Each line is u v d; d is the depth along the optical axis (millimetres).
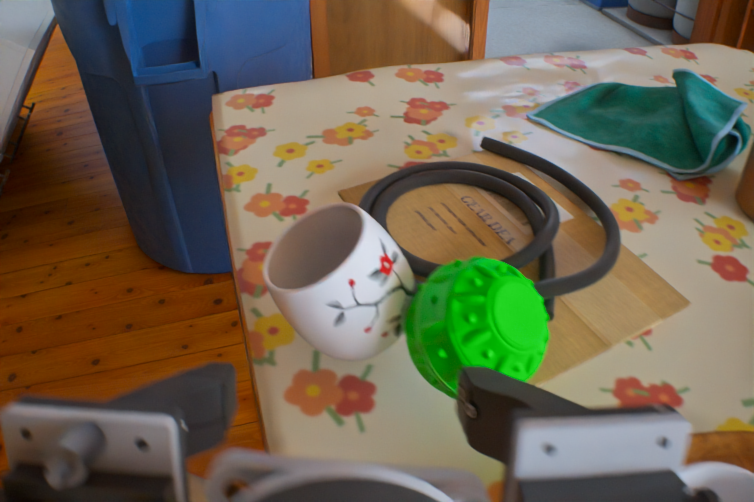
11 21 1128
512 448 132
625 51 737
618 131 564
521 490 123
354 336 306
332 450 317
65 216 1674
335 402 342
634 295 398
